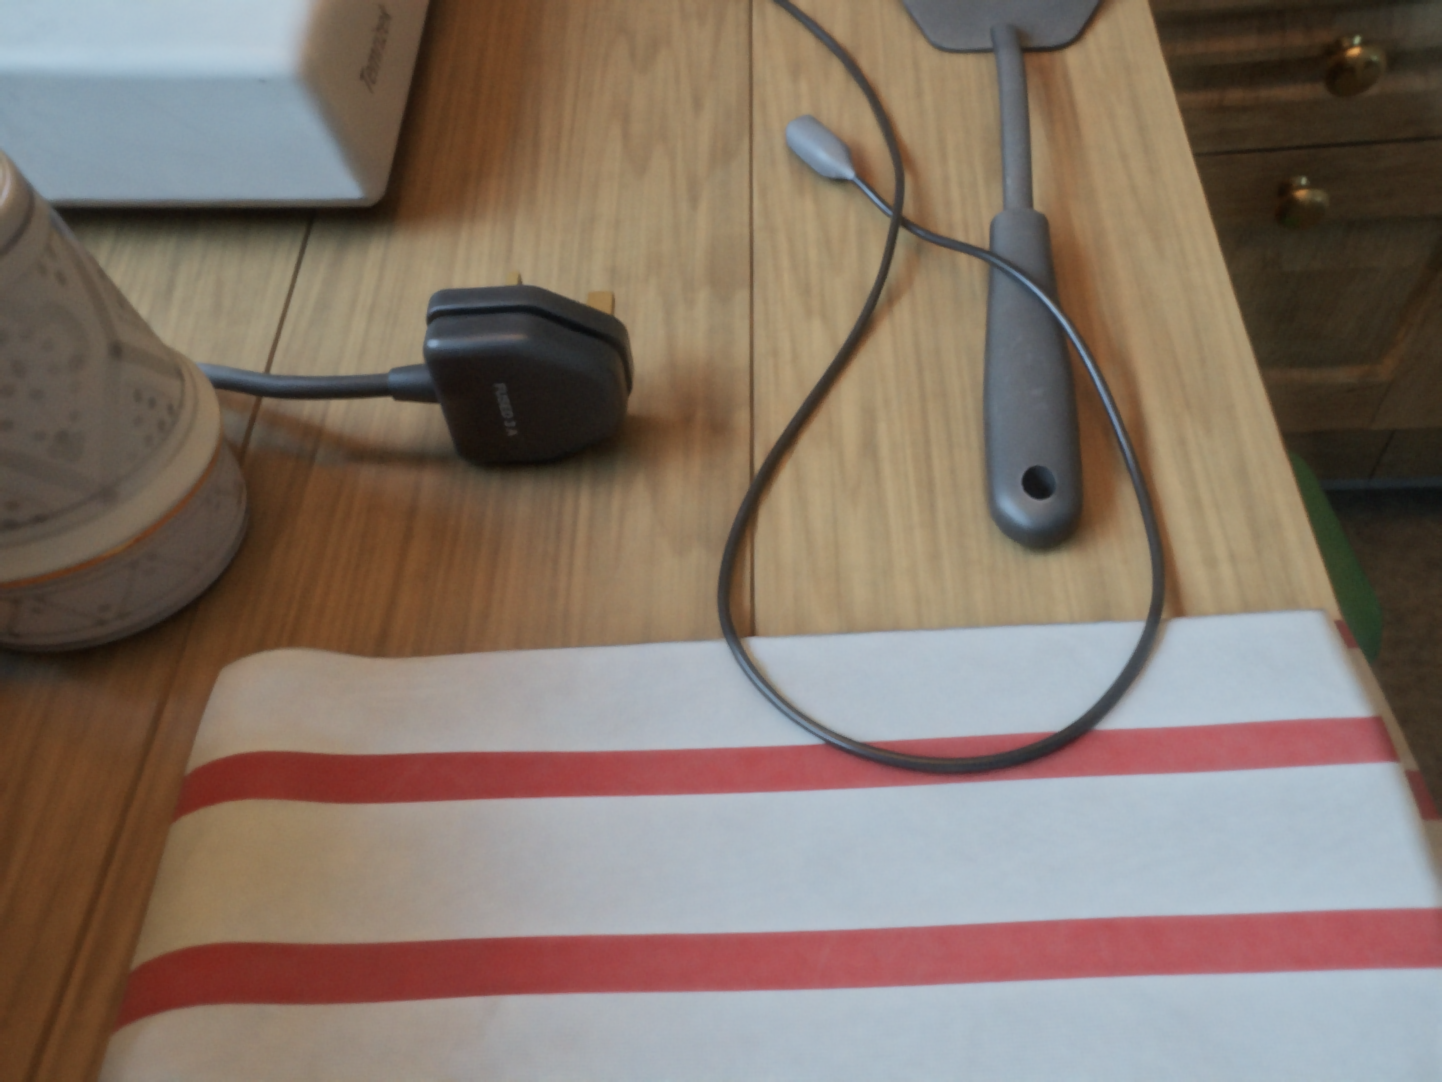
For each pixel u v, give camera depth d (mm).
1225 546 361
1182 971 287
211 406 354
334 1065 280
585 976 290
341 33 433
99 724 341
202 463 343
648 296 431
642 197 462
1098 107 481
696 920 297
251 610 361
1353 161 970
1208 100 932
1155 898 296
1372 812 305
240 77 408
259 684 330
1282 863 299
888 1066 277
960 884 299
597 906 300
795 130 464
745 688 332
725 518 374
